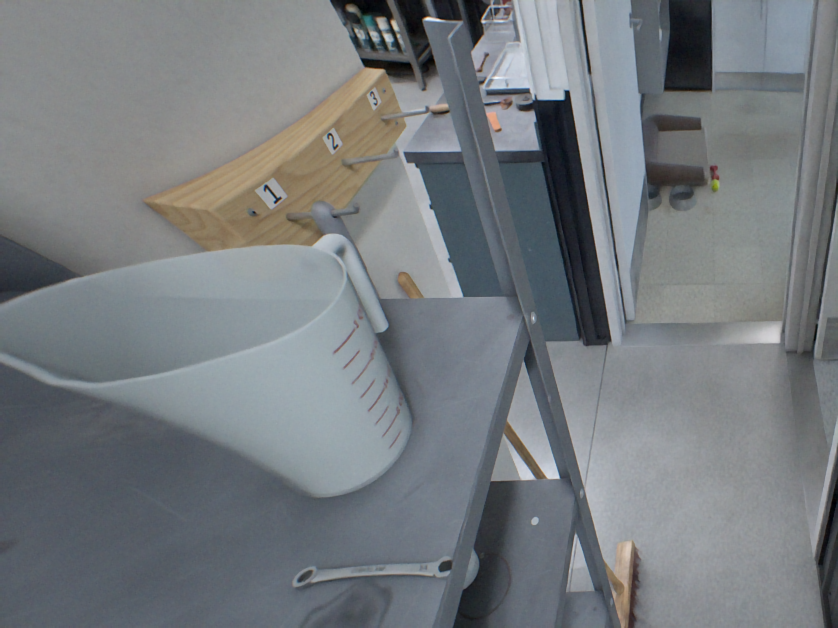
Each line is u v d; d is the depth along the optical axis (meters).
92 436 0.507
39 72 0.637
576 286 2.503
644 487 2.247
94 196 0.642
